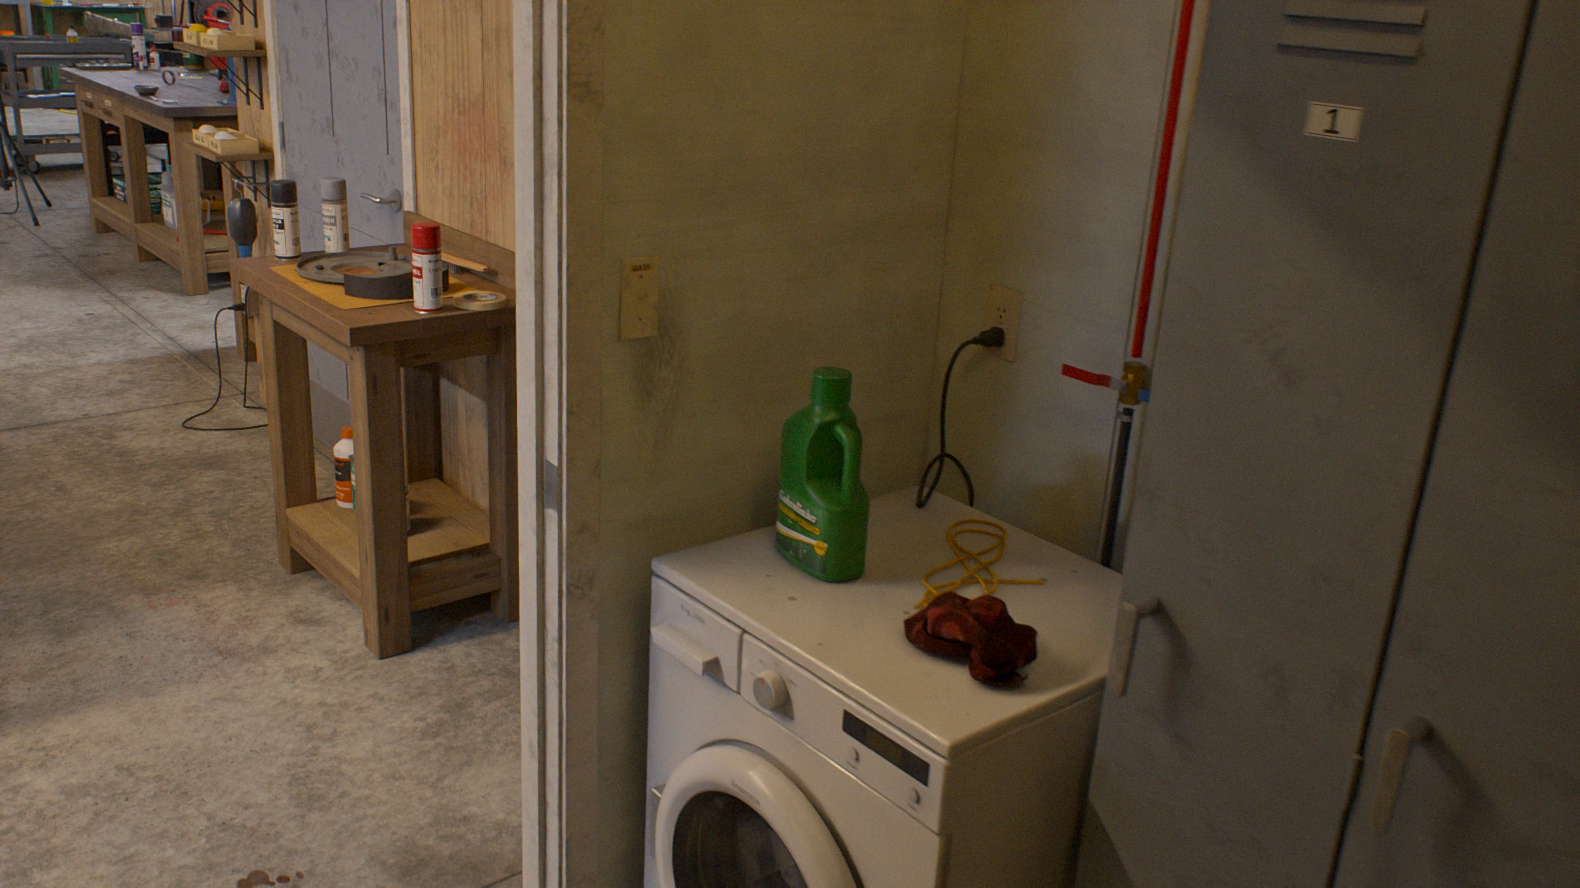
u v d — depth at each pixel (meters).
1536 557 1.161
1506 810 1.220
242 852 2.625
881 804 1.662
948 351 2.302
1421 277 1.194
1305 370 1.295
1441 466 1.210
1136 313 1.994
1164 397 1.425
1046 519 2.199
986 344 2.173
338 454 3.655
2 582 3.621
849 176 2.082
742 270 2.003
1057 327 2.112
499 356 3.321
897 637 1.781
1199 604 1.436
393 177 3.878
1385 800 1.261
